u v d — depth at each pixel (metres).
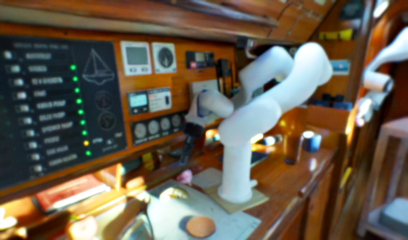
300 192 0.907
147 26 0.615
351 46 1.215
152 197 0.889
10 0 0.352
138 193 0.913
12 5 0.366
